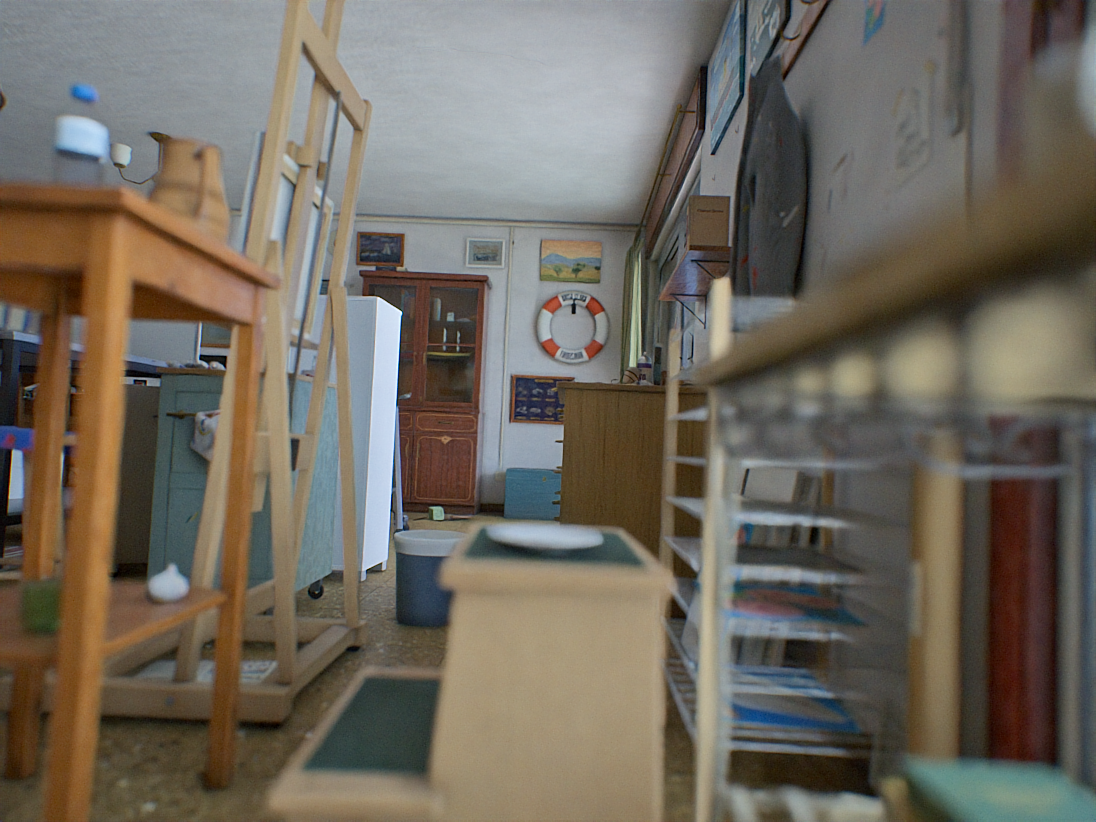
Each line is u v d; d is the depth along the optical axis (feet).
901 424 2.449
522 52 11.570
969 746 3.468
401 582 7.544
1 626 3.130
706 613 3.559
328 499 8.410
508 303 20.112
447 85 12.749
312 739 2.855
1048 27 3.125
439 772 2.495
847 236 5.281
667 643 5.100
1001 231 0.738
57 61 12.672
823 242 5.787
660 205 16.313
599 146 15.013
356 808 2.417
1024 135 1.221
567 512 8.234
